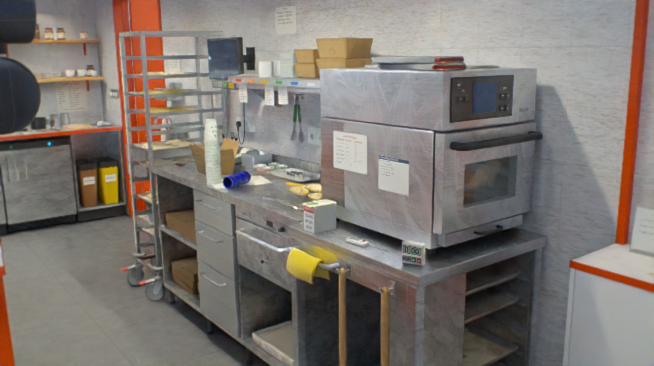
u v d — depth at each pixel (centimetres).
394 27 273.6
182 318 369.3
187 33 379.7
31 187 548.5
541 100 218.8
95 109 628.2
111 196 597.1
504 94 202.8
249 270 304.3
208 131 310.4
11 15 33.1
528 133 213.2
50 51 593.4
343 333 213.4
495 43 231.3
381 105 208.8
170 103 487.8
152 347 332.8
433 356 219.1
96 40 594.8
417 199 200.9
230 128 411.7
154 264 453.2
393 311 233.6
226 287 310.8
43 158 550.8
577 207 213.1
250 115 387.7
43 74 592.9
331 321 267.0
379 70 207.6
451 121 189.9
